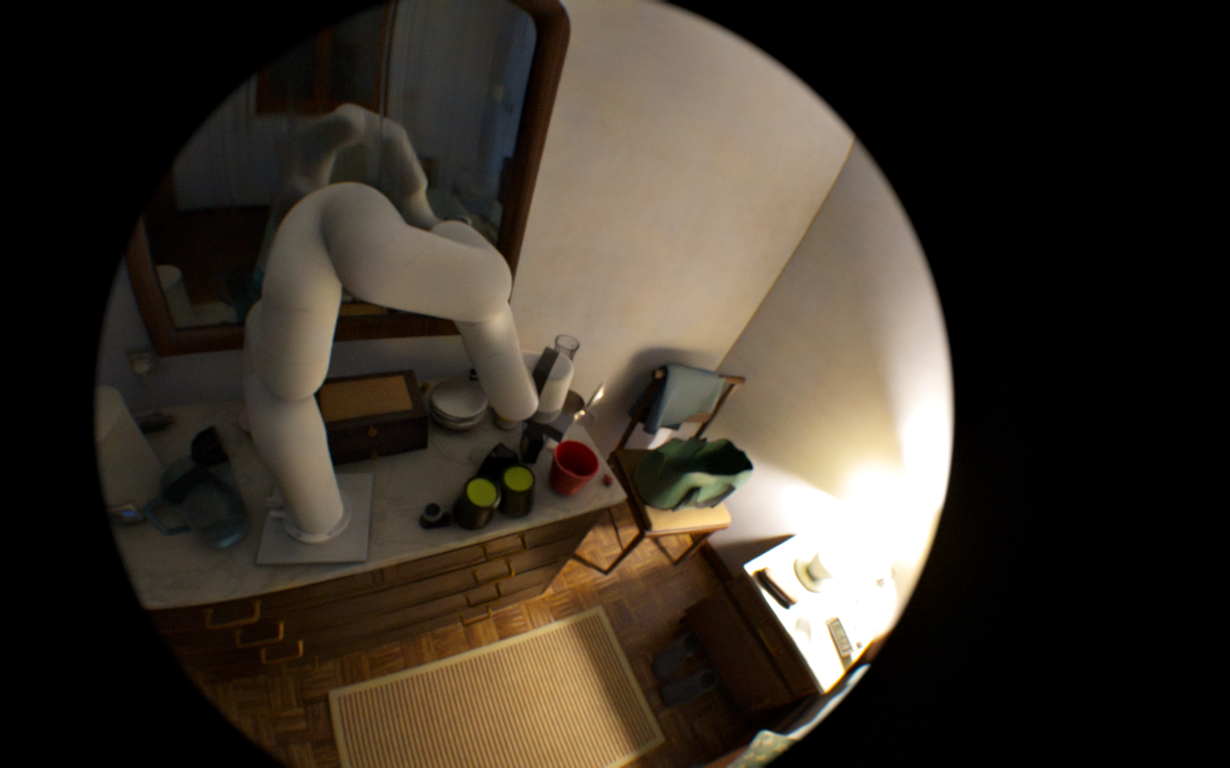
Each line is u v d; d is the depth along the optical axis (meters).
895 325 1.006
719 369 1.662
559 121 0.711
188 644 0.705
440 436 0.918
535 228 0.870
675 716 1.292
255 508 0.687
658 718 1.279
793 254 1.282
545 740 1.167
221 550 0.615
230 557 0.611
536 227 0.869
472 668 1.290
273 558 0.621
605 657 1.409
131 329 0.653
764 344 1.448
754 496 1.565
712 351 1.557
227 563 0.603
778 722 1.013
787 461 1.412
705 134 0.833
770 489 1.492
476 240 0.411
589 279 1.040
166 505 0.637
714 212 1.022
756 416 1.520
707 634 1.360
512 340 0.551
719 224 1.062
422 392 0.925
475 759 1.087
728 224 1.074
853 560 0.983
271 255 0.365
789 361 1.361
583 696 1.292
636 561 1.748
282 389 0.437
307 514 0.610
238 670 0.917
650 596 1.636
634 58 0.658
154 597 0.518
